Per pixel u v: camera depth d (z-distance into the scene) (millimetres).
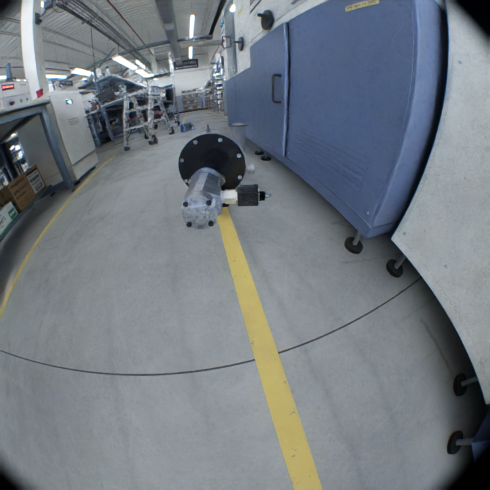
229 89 1296
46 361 252
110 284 461
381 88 196
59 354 279
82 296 425
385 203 312
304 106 476
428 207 245
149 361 311
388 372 235
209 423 222
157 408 237
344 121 343
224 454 173
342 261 483
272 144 784
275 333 355
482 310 100
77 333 336
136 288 453
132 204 799
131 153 1722
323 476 108
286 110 582
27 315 339
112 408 218
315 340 332
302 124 528
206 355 327
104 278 478
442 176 189
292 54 395
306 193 776
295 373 286
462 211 157
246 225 624
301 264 488
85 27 1558
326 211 669
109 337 343
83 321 365
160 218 688
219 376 294
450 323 247
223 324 379
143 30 3309
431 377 176
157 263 518
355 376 254
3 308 326
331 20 179
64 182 1027
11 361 197
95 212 791
